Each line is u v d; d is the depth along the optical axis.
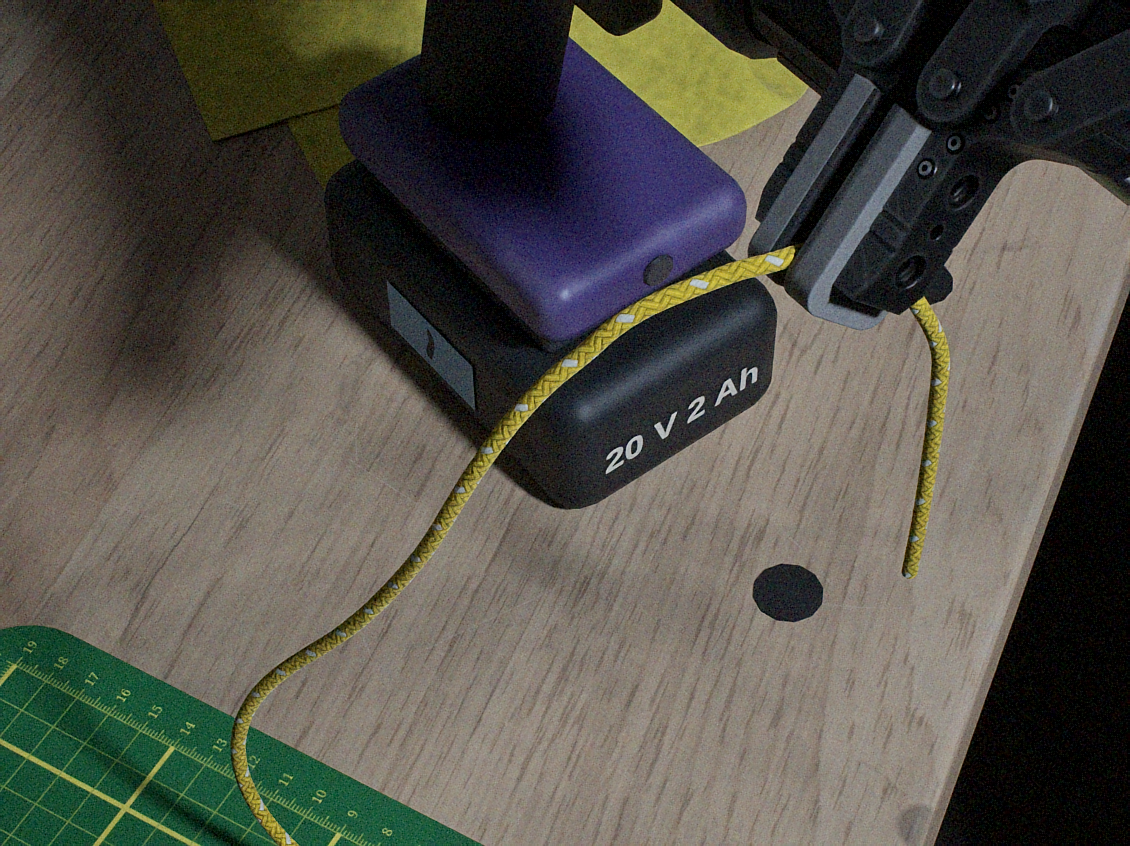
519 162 0.617
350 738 0.601
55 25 0.771
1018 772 1.620
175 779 0.592
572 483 0.629
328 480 0.653
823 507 0.645
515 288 0.598
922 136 0.388
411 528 0.642
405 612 0.625
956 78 0.380
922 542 0.493
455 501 0.432
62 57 0.761
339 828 0.582
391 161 0.625
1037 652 1.681
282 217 0.716
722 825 0.585
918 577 0.631
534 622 0.623
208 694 0.610
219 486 0.652
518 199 0.609
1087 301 0.691
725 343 0.629
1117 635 1.689
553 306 0.591
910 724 0.602
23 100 0.749
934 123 0.389
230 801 0.588
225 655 0.617
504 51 0.589
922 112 0.384
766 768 0.595
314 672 0.614
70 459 0.659
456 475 0.654
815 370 0.676
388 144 0.625
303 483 0.652
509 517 0.644
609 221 0.604
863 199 0.391
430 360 0.659
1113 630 1.692
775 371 0.676
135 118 0.743
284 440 0.662
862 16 0.394
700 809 0.588
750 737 0.600
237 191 0.723
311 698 0.609
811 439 0.660
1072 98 0.366
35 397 0.673
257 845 0.580
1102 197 0.718
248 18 0.768
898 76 0.395
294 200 0.720
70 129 0.740
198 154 0.733
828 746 0.598
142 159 0.732
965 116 0.380
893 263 0.392
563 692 0.609
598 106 0.630
